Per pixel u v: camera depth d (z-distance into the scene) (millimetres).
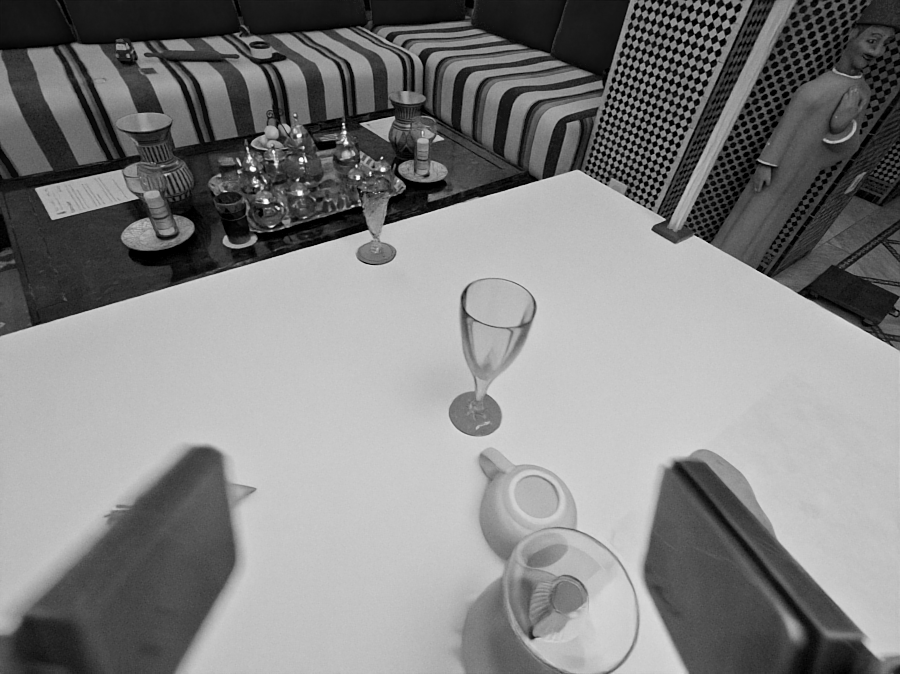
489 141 2260
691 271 831
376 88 2302
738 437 577
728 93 1622
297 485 486
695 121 1622
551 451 541
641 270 820
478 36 2753
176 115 1874
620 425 576
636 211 973
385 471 506
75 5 1957
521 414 575
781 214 1695
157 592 70
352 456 515
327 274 740
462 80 2259
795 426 597
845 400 637
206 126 1962
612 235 897
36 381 551
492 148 2271
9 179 1347
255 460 503
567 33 2403
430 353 636
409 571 435
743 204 1748
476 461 524
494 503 441
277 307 676
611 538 473
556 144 1950
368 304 697
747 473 541
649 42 1647
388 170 1432
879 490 540
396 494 488
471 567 443
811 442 581
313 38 2422
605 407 594
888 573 471
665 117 1701
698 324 727
